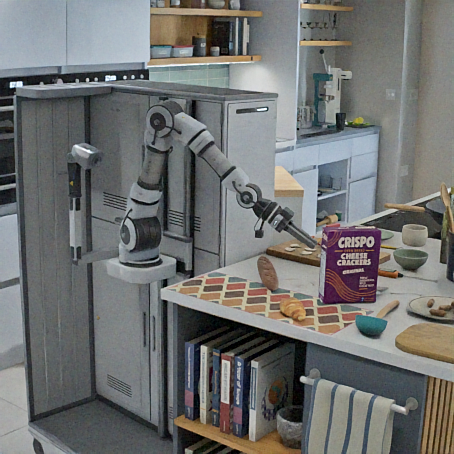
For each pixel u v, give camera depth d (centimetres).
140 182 267.1
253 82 589.3
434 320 224.7
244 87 595.0
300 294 245.0
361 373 209.5
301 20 666.2
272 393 246.5
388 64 684.6
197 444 263.3
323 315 227.6
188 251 279.5
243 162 274.2
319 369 217.6
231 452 259.3
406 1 665.4
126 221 273.0
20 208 302.3
